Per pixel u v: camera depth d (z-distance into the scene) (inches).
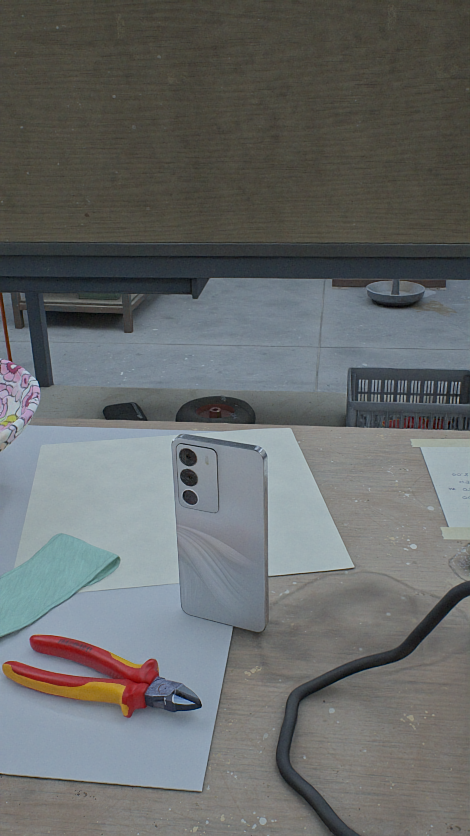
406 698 23.00
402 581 28.12
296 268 82.25
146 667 23.21
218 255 81.54
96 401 112.62
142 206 80.51
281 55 73.41
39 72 76.65
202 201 79.57
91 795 20.21
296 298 190.81
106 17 73.99
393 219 77.95
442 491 33.76
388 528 31.30
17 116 78.54
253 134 76.45
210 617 26.18
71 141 78.85
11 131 79.19
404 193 76.86
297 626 26.03
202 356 154.95
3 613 26.63
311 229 79.32
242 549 24.59
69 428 40.42
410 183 76.43
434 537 30.63
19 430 31.38
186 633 25.73
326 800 19.90
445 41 71.29
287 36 72.72
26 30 75.30
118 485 34.80
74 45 75.30
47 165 80.08
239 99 75.36
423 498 33.35
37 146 79.46
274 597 27.46
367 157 75.98
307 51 73.01
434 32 71.11
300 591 27.73
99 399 113.27
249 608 25.38
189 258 83.24
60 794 20.26
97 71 75.96
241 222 79.91
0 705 23.02
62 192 80.97
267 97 74.99
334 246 79.70
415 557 29.44
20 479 35.56
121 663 23.46
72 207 81.45
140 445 38.38
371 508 32.71
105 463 36.74
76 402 112.46
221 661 24.49
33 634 25.86
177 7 72.91
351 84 73.64
